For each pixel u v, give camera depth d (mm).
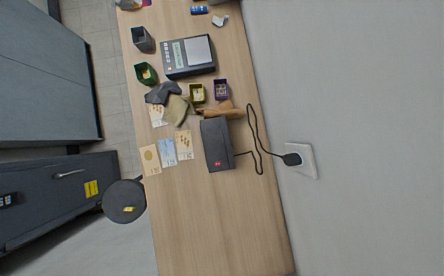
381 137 117
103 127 1350
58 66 1052
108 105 1361
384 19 101
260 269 407
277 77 289
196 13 447
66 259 681
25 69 863
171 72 397
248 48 443
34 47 929
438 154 87
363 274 165
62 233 964
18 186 681
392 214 121
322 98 176
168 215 414
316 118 194
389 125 110
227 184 420
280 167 375
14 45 835
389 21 98
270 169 422
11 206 649
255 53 399
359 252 164
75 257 683
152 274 505
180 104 413
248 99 434
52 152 1134
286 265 407
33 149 1027
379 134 119
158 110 429
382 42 104
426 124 90
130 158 1334
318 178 216
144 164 422
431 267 101
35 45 937
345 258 190
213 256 408
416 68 90
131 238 750
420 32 85
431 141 89
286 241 411
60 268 627
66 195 866
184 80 437
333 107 161
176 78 437
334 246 209
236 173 422
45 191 774
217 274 406
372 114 121
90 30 1403
